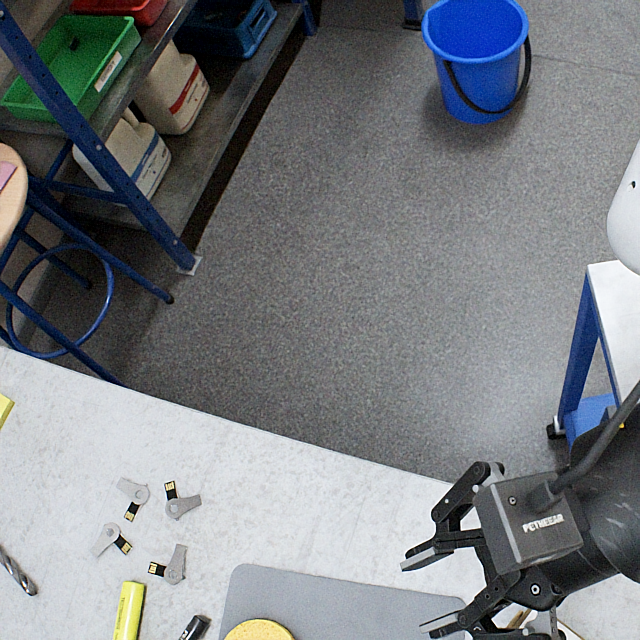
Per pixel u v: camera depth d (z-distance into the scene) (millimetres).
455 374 1594
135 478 661
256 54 1829
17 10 1324
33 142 1519
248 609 606
